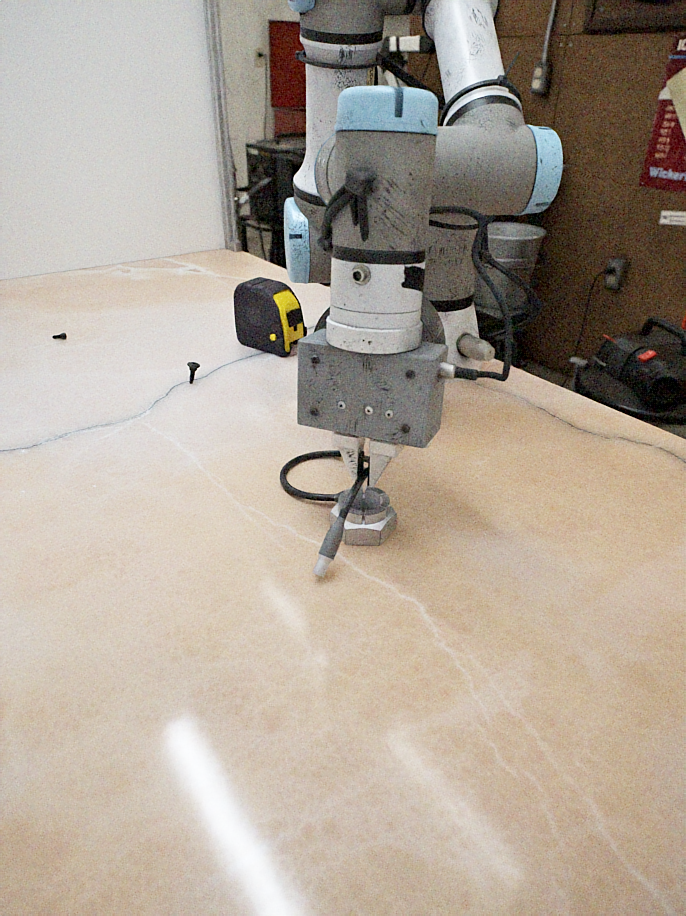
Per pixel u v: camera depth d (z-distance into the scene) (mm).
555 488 569
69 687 384
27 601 444
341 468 594
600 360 1859
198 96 1150
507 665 400
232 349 840
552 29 2505
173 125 1146
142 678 389
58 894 290
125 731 359
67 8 989
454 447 629
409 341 431
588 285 2695
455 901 288
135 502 545
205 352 830
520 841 311
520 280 732
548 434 653
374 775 338
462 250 699
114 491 558
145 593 451
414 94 372
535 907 287
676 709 375
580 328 2787
